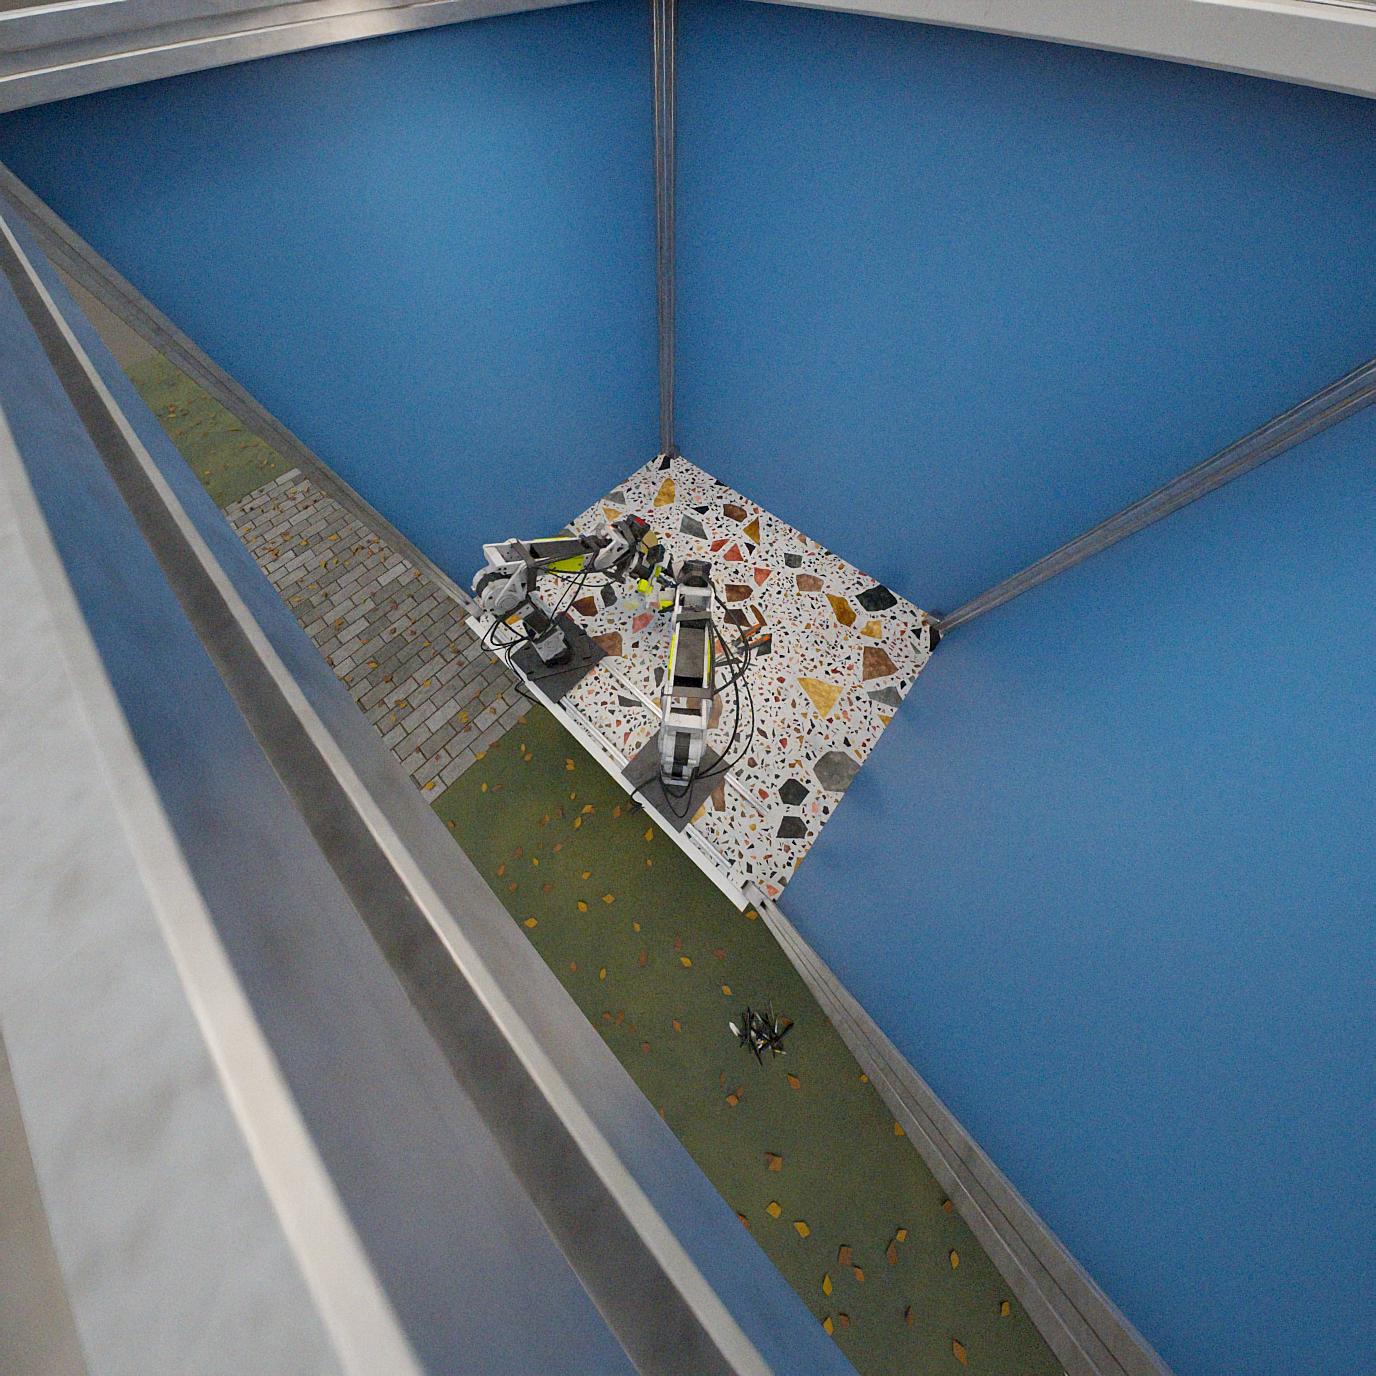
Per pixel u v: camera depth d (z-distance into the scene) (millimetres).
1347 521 340
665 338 1011
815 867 754
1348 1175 153
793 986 1426
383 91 443
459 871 57
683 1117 1274
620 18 559
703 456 1295
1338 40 134
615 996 1415
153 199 377
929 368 686
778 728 954
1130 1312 172
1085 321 521
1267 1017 199
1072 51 395
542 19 501
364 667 1996
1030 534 761
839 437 903
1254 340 440
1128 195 432
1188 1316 160
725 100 617
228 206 413
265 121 397
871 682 1006
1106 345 523
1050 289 523
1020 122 447
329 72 407
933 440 765
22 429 56
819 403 878
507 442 880
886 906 510
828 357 793
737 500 1290
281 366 525
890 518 961
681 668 541
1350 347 401
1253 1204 166
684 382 1119
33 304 117
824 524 1131
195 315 443
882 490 922
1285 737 275
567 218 680
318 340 537
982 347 616
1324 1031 181
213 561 73
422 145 494
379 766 63
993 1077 283
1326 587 318
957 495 808
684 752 513
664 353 1050
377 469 704
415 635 2076
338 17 374
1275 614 340
